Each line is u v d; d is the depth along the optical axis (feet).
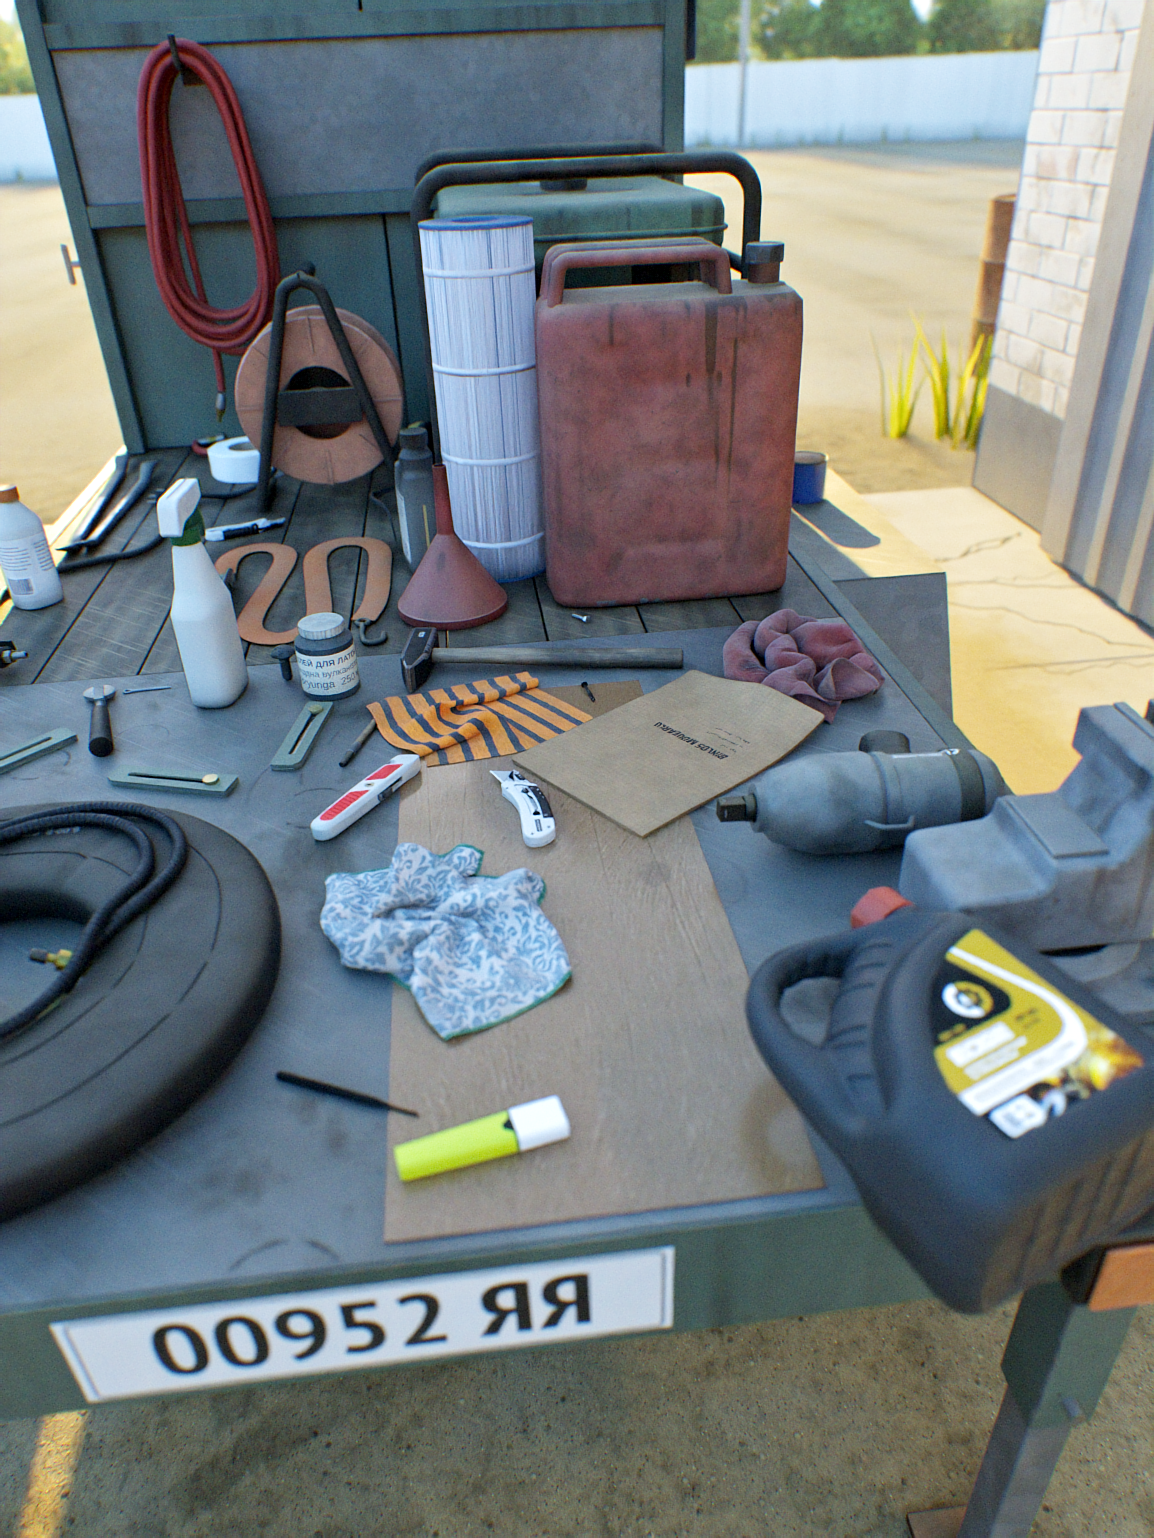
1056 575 11.564
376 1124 2.571
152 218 6.718
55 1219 2.379
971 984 2.286
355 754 4.051
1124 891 2.711
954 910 2.698
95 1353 2.294
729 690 4.249
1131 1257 2.374
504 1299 2.358
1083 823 2.782
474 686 4.479
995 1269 1.997
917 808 3.253
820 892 3.252
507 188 6.333
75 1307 2.212
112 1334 2.267
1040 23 115.446
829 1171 2.411
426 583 4.989
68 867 3.200
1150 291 9.651
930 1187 1.979
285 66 6.738
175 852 3.151
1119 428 10.298
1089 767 2.849
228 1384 2.414
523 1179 2.417
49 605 5.430
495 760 3.964
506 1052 2.743
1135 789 2.677
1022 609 10.850
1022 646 10.139
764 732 4.002
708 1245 2.345
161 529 4.007
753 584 5.131
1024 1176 1.899
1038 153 11.919
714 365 4.577
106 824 3.328
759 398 4.675
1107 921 2.759
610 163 5.046
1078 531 11.259
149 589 5.562
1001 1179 1.898
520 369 4.966
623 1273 2.357
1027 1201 1.891
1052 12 11.387
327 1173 2.457
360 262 7.451
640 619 5.014
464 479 5.206
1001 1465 3.390
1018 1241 1.984
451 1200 2.377
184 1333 2.292
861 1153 2.137
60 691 4.594
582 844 3.497
